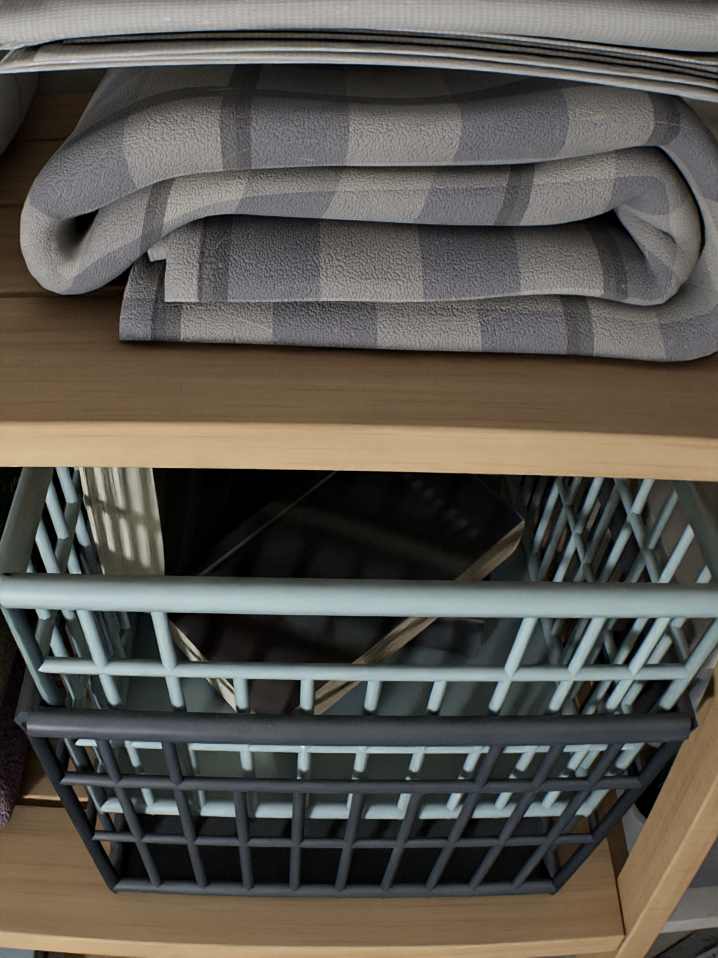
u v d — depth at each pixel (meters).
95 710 0.457
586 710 0.528
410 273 0.352
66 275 0.371
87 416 0.349
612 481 0.562
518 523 0.552
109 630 0.584
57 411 0.353
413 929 0.553
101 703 0.548
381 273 0.353
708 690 0.456
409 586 0.395
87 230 0.383
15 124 0.522
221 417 0.345
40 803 0.643
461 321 0.363
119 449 0.352
